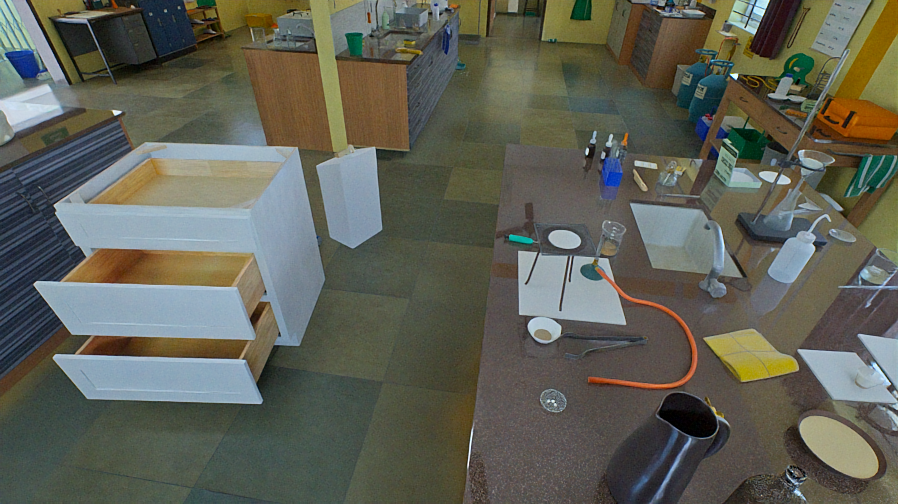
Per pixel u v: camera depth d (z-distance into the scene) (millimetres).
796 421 978
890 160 2558
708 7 5695
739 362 1082
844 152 2676
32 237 2026
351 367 2154
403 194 3540
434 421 1932
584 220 1628
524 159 2041
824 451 899
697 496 842
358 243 2960
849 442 917
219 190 2036
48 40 5230
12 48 6460
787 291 1334
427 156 4131
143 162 2058
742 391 1038
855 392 1037
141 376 1736
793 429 962
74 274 1690
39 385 2024
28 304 2041
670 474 705
